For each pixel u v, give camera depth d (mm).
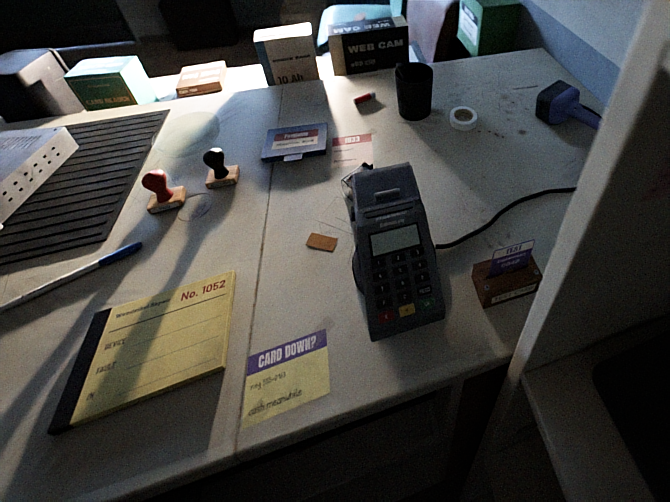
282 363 382
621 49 704
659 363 331
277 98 772
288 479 622
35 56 773
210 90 888
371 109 745
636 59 155
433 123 711
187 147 646
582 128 705
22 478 312
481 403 556
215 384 367
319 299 436
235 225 518
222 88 897
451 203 555
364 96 760
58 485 309
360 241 402
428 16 1560
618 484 282
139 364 371
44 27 2620
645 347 341
